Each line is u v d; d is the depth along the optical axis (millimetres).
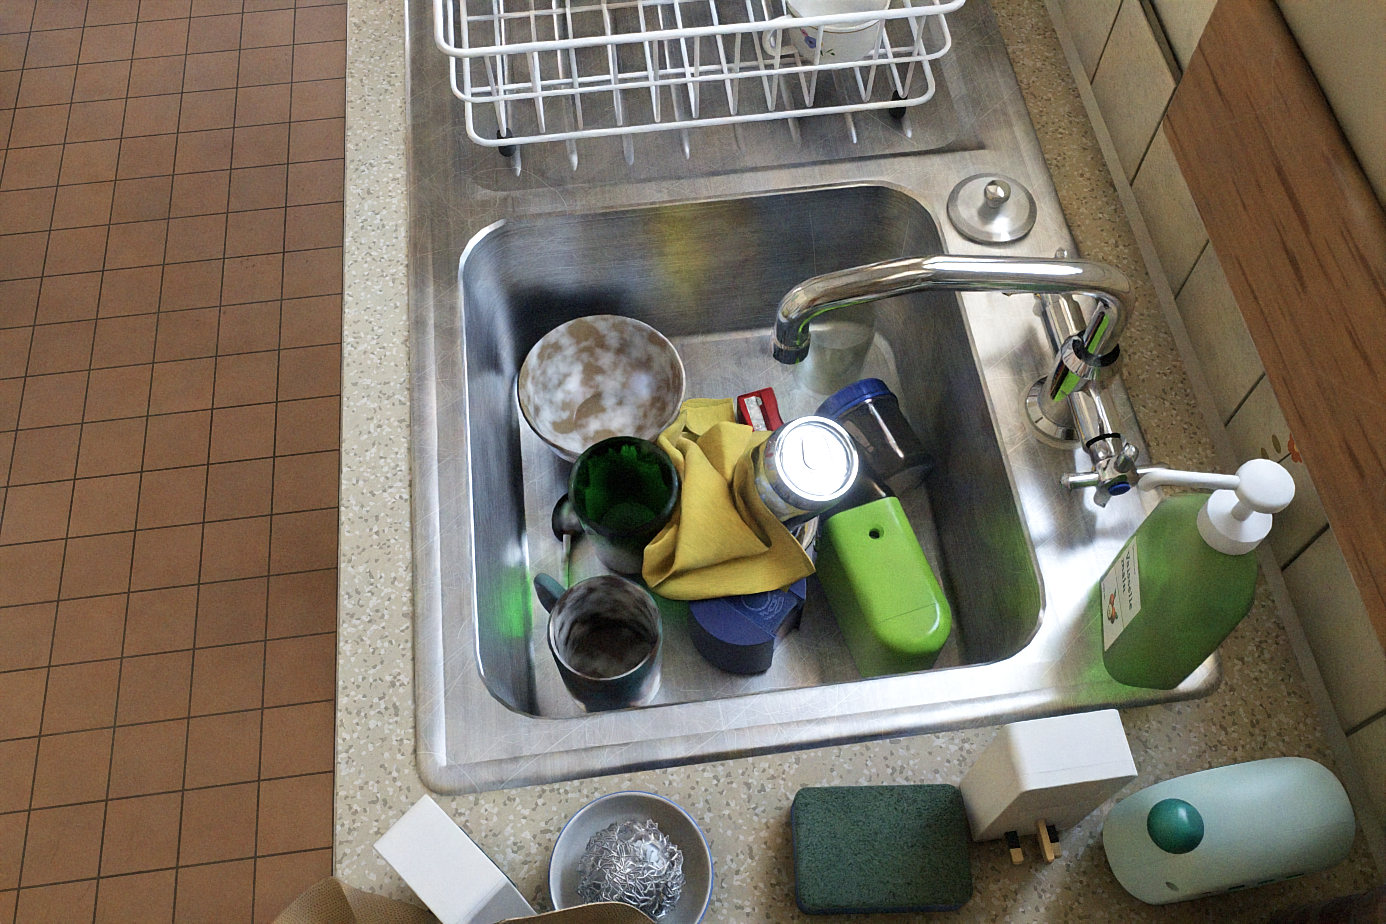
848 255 1000
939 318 924
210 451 1850
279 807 1591
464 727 725
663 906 652
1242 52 167
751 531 853
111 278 2009
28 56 2258
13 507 1804
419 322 866
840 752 720
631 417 1016
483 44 1013
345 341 863
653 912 651
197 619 1718
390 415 833
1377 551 149
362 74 990
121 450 1851
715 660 904
